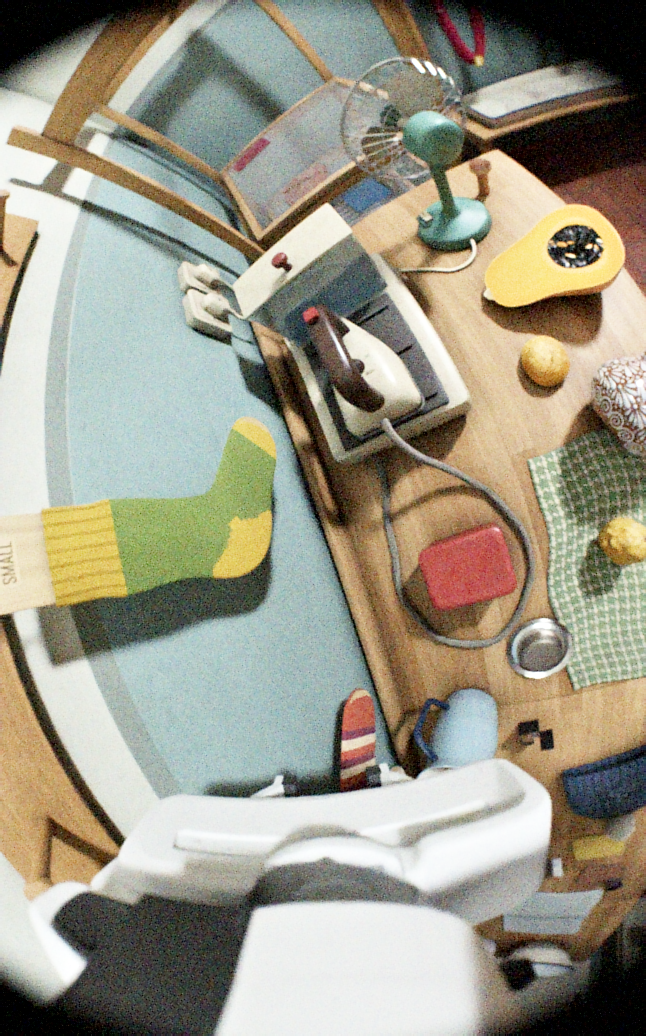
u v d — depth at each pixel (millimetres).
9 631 137
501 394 346
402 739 466
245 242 471
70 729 146
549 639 325
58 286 207
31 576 123
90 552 155
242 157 477
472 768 109
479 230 275
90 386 238
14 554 117
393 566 478
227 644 292
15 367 170
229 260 563
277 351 538
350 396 283
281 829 89
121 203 300
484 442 375
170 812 98
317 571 458
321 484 503
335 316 297
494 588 327
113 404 258
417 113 114
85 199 231
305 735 326
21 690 120
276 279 300
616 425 203
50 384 200
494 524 358
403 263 378
